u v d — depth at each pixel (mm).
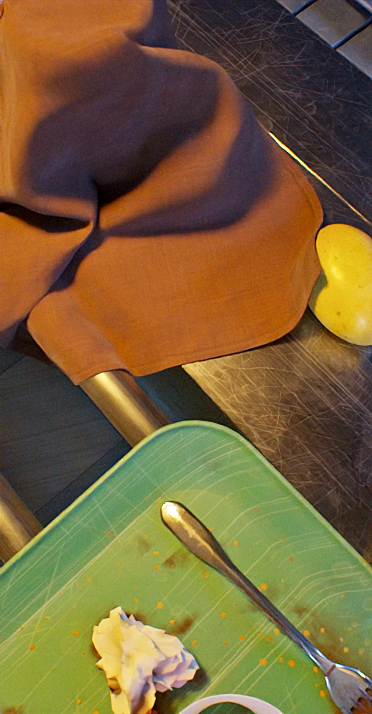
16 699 334
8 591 342
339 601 349
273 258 424
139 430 387
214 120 394
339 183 447
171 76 357
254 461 363
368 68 488
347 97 472
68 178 413
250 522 365
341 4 510
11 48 341
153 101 374
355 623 346
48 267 411
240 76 478
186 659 321
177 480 371
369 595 342
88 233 414
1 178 401
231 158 398
